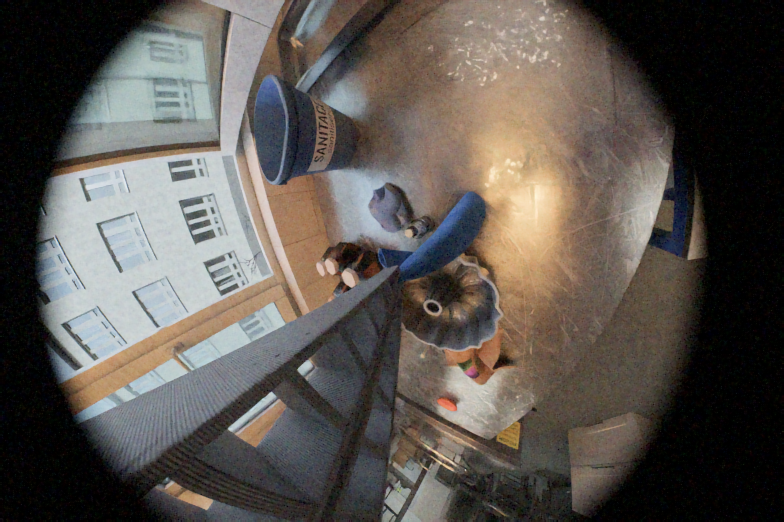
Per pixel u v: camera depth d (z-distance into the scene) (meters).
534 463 1.094
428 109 0.216
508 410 0.341
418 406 0.778
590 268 0.144
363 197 0.412
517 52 0.095
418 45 0.159
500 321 0.288
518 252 0.222
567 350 0.193
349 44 0.216
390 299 0.060
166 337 0.349
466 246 0.145
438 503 1.996
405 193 0.328
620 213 0.096
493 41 0.102
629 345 0.372
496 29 0.090
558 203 0.154
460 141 0.213
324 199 0.531
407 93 0.220
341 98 0.307
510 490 1.164
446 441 0.649
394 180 0.331
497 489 1.241
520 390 0.294
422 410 0.748
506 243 0.232
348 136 0.312
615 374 0.434
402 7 0.126
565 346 0.196
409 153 0.281
